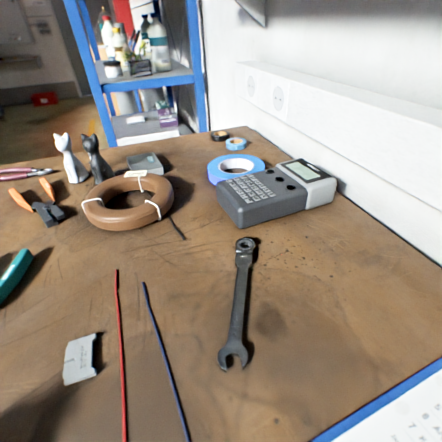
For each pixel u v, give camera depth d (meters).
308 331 0.326
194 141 0.831
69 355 0.310
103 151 0.803
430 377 0.276
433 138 0.321
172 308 0.361
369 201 0.540
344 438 0.241
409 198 0.456
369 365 0.292
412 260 0.408
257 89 0.704
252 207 0.461
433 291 0.363
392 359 0.296
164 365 0.303
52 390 0.288
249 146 0.780
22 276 0.418
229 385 0.283
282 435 0.248
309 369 0.292
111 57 1.562
